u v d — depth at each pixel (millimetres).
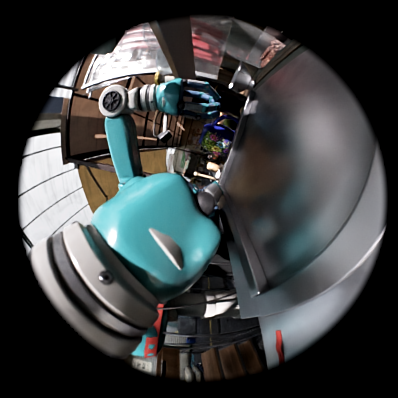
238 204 100
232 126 329
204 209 57
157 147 3192
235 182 120
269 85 59
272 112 60
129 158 183
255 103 92
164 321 132
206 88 128
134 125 170
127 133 150
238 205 100
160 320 128
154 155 3212
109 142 145
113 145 152
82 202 2317
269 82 58
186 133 6720
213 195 66
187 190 51
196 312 222
